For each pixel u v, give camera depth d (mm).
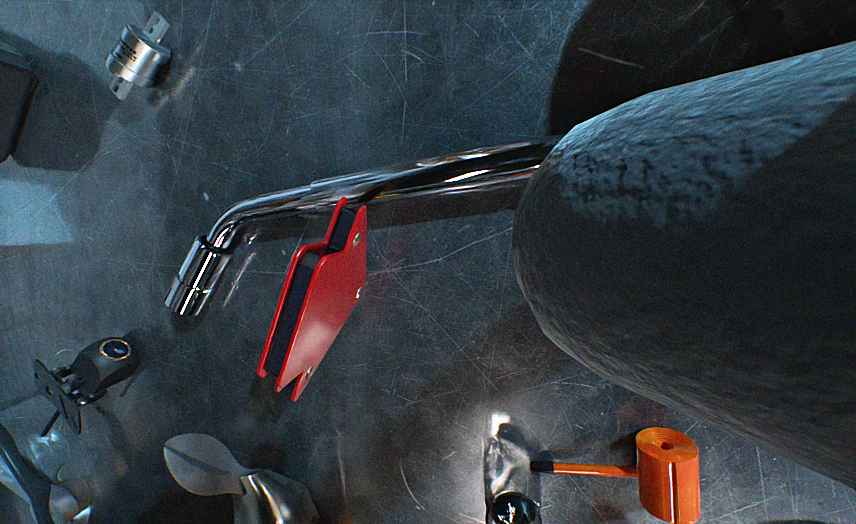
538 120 197
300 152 227
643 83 184
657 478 185
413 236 221
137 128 249
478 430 231
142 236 261
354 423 248
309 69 218
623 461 215
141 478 301
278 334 155
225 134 236
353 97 215
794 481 197
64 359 299
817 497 196
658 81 182
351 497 258
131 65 216
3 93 246
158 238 259
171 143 245
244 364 259
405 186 193
